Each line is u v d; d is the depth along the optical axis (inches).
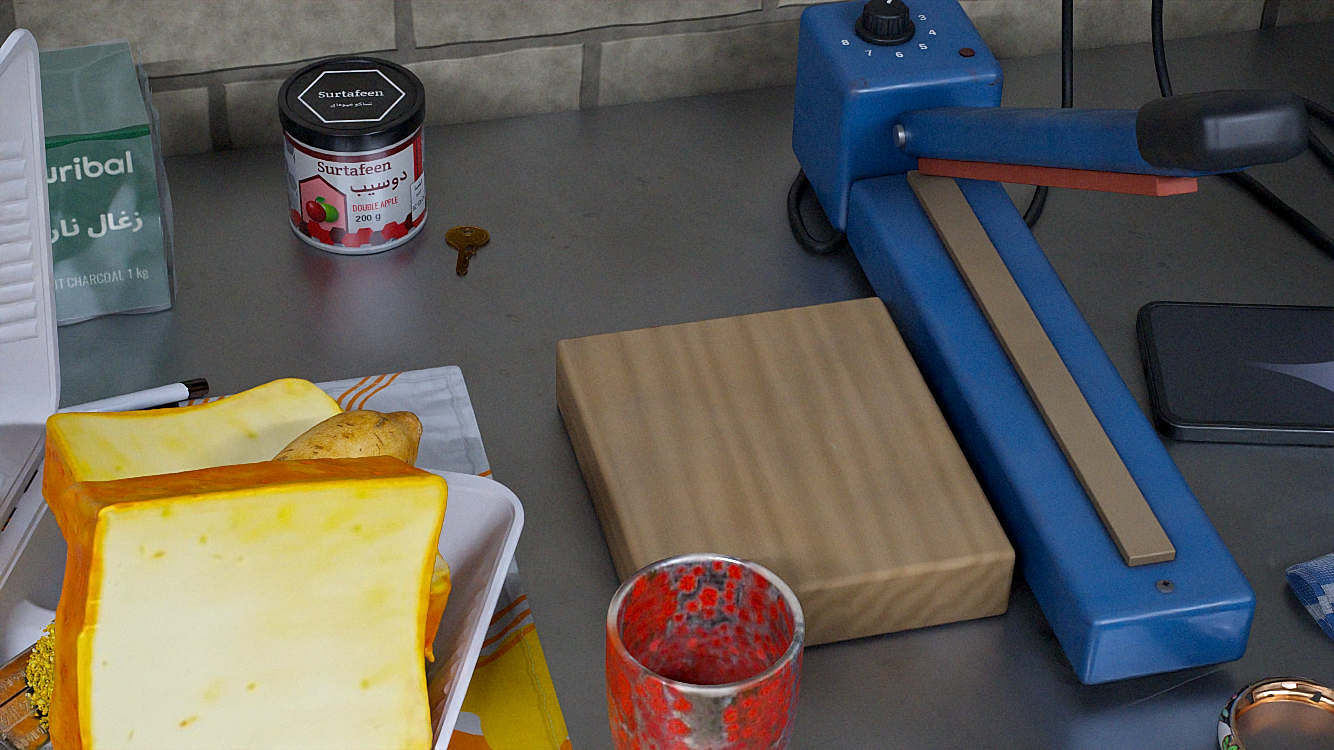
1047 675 46.67
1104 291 55.61
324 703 41.37
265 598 40.41
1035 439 48.67
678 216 57.34
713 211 57.53
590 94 60.68
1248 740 45.58
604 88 60.67
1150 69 62.54
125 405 51.31
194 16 56.88
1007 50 62.90
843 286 55.51
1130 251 56.76
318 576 40.81
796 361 50.94
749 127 60.16
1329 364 53.20
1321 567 48.14
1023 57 62.83
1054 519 46.95
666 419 49.46
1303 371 53.00
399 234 56.04
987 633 47.46
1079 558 46.17
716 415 49.59
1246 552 49.34
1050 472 47.95
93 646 39.07
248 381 52.51
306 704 41.20
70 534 39.78
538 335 53.93
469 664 44.15
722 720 41.31
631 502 47.60
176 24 56.89
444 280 55.31
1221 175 59.12
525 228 56.84
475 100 59.99
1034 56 62.87
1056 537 46.60
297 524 40.31
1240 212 58.01
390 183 55.11
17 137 44.23
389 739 42.07
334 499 40.50
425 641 44.63
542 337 53.88
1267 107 39.70
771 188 58.27
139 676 39.58
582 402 49.82
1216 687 46.56
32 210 45.27
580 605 47.75
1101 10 62.87
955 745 45.29
